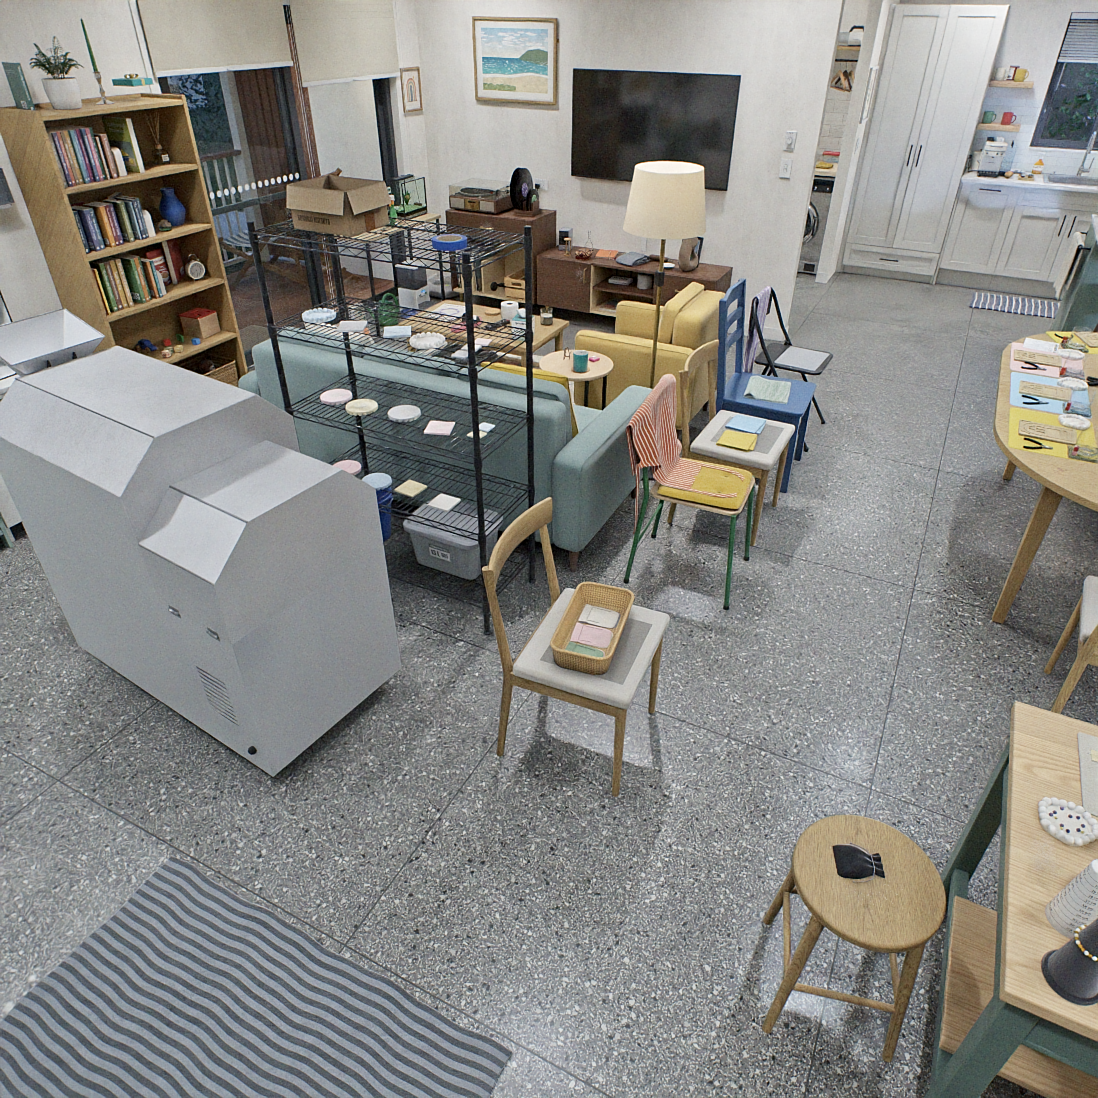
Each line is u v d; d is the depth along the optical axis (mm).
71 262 3914
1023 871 1488
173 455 2204
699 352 3621
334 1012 1985
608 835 2418
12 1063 1884
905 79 6478
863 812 2490
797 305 6656
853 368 5515
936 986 2049
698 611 3309
